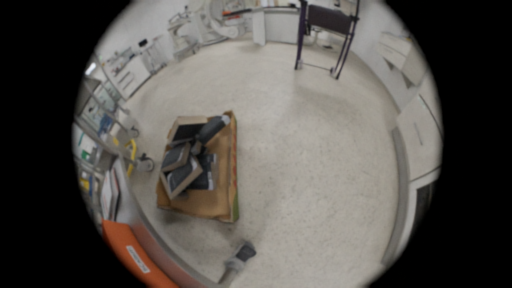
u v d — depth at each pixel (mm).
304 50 1394
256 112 644
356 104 655
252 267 231
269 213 368
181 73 1251
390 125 519
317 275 157
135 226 100
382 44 424
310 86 770
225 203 394
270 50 1350
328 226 299
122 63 792
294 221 339
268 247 286
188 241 285
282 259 247
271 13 1192
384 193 288
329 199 364
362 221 259
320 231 295
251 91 761
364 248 159
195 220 349
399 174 297
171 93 937
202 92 829
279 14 1166
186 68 1345
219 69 1061
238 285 161
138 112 902
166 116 728
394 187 274
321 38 2511
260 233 324
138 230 97
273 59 1108
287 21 1250
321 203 361
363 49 1346
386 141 452
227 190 423
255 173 461
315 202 368
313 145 507
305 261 223
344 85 800
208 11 1477
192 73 1141
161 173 355
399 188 250
